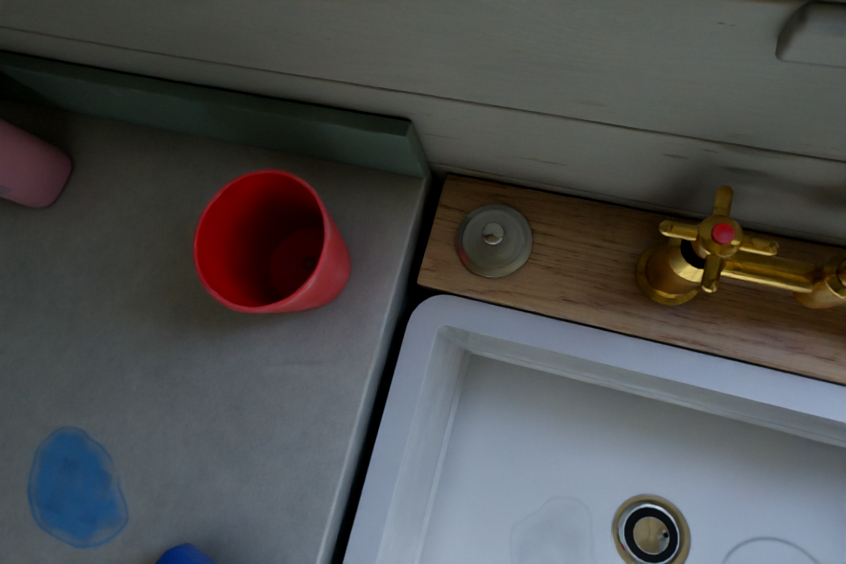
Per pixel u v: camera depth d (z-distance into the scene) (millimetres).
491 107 337
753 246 305
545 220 442
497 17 251
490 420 641
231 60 363
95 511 428
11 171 455
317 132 410
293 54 334
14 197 474
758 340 396
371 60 317
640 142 331
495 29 260
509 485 621
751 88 254
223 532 410
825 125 267
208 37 340
